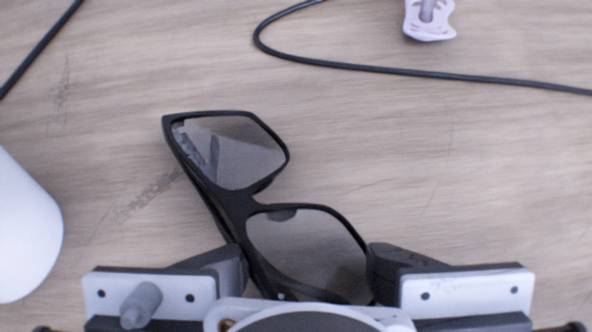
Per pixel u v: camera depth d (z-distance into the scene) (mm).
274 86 281
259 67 292
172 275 127
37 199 210
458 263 208
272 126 263
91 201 241
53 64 313
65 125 275
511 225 217
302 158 249
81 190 246
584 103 260
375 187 235
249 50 302
